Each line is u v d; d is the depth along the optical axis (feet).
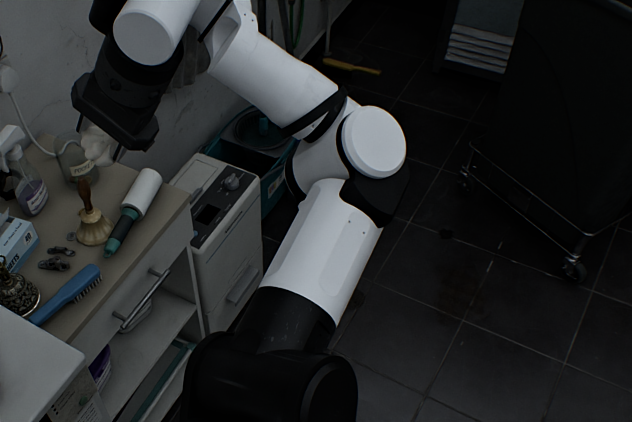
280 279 2.136
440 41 8.571
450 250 7.275
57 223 4.629
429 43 9.502
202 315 6.300
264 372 1.939
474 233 7.375
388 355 6.594
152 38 2.108
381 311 6.910
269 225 7.797
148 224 4.523
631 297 6.665
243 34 2.201
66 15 5.009
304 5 8.561
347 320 6.893
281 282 2.126
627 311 6.577
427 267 7.175
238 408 1.982
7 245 4.284
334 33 9.771
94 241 4.442
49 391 3.124
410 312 6.861
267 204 7.612
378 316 6.878
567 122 5.960
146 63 2.203
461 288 6.964
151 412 6.253
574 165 6.122
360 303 6.994
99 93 2.596
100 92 2.586
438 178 7.929
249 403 1.944
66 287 4.127
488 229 7.386
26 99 5.010
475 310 6.786
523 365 6.362
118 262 4.351
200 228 5.629
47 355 3.247
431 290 6.993
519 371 6.330
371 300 7.005
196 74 6.542
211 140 7.878
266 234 7.720
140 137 2.692
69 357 3.225
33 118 5.158
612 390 6.110
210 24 2.324
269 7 7.758
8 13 4.534
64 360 3.218
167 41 2.098
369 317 6.883
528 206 6.895
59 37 5.041
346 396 1.937
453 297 6.910
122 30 2.123
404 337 6.694
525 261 7.073
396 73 9.189
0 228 4.434
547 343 6.471
